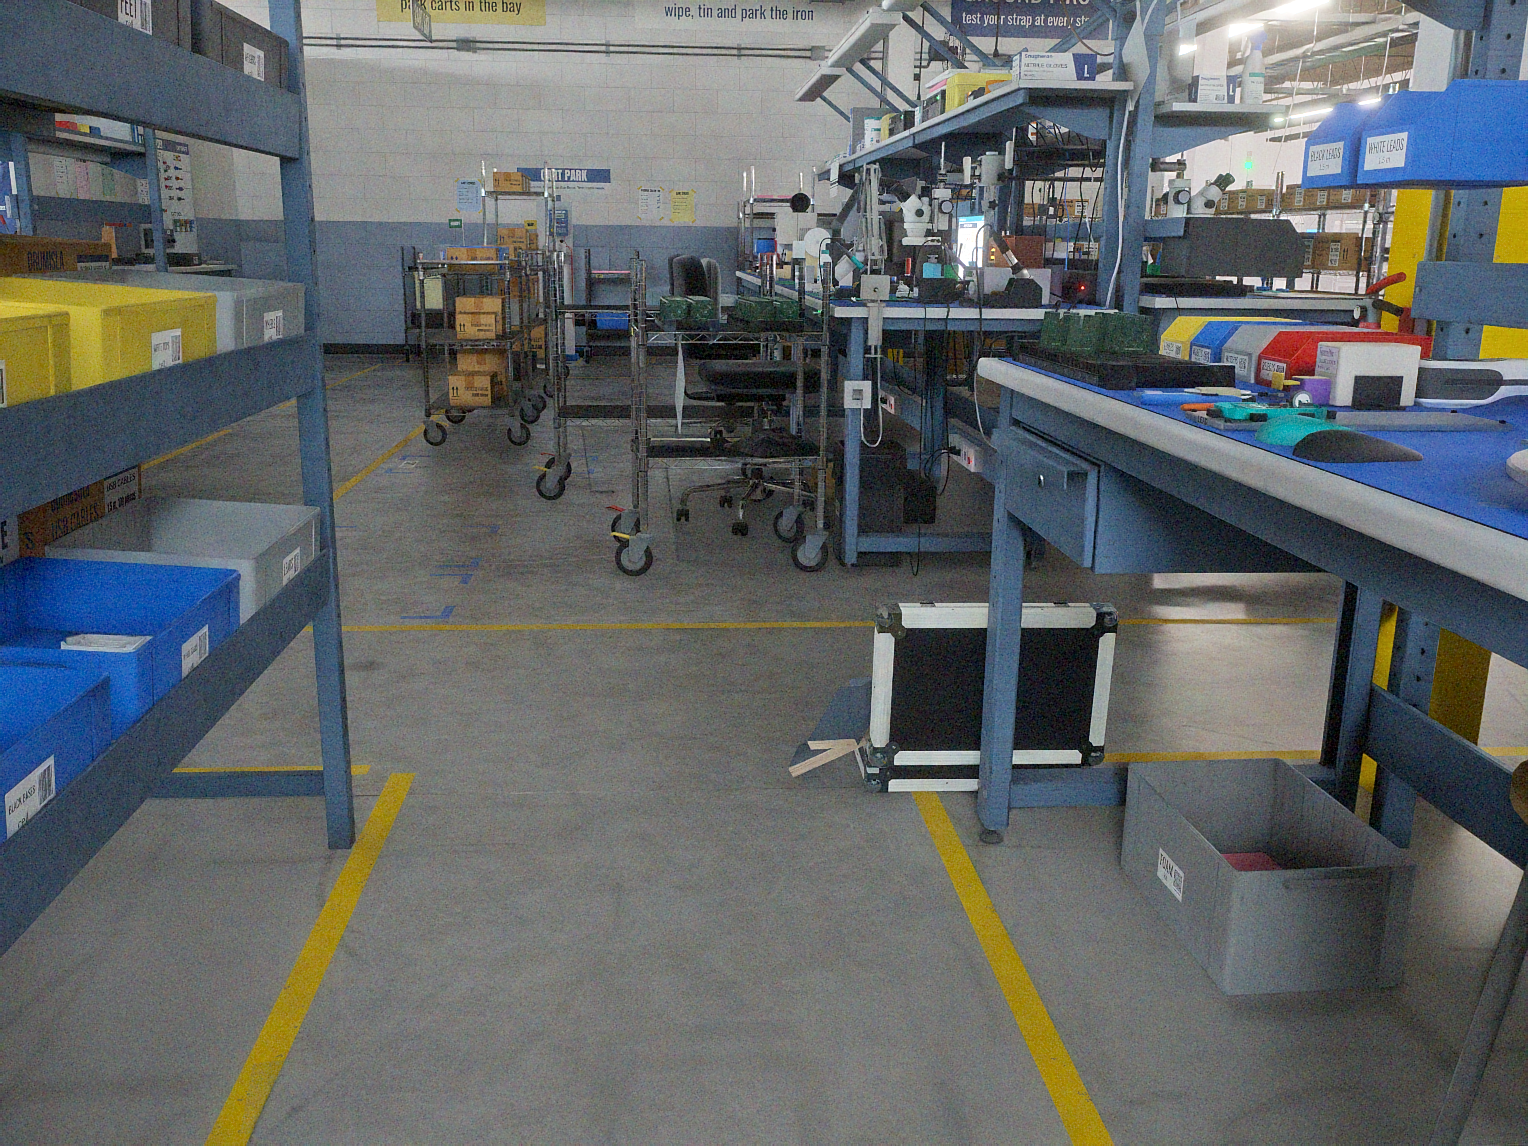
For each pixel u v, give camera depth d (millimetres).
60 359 1252
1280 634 3811
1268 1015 1910
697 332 4201
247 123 1829
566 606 4000
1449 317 2168
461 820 2515
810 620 3887
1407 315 2540
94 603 1775
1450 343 2226
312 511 2201
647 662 3477
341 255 12428
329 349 12622
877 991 1957
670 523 5205
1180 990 1971
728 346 6853
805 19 12219
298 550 2070
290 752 2835
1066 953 2070
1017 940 2107
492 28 12050
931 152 6084
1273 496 1211
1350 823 2114
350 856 2360
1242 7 4544
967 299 4242
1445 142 1750
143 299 1686
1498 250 2422
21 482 1176
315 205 12304
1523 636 914
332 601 2278
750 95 12356
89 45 1316
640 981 1975
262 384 1890
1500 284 2036
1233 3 4555
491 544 4803
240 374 1786
